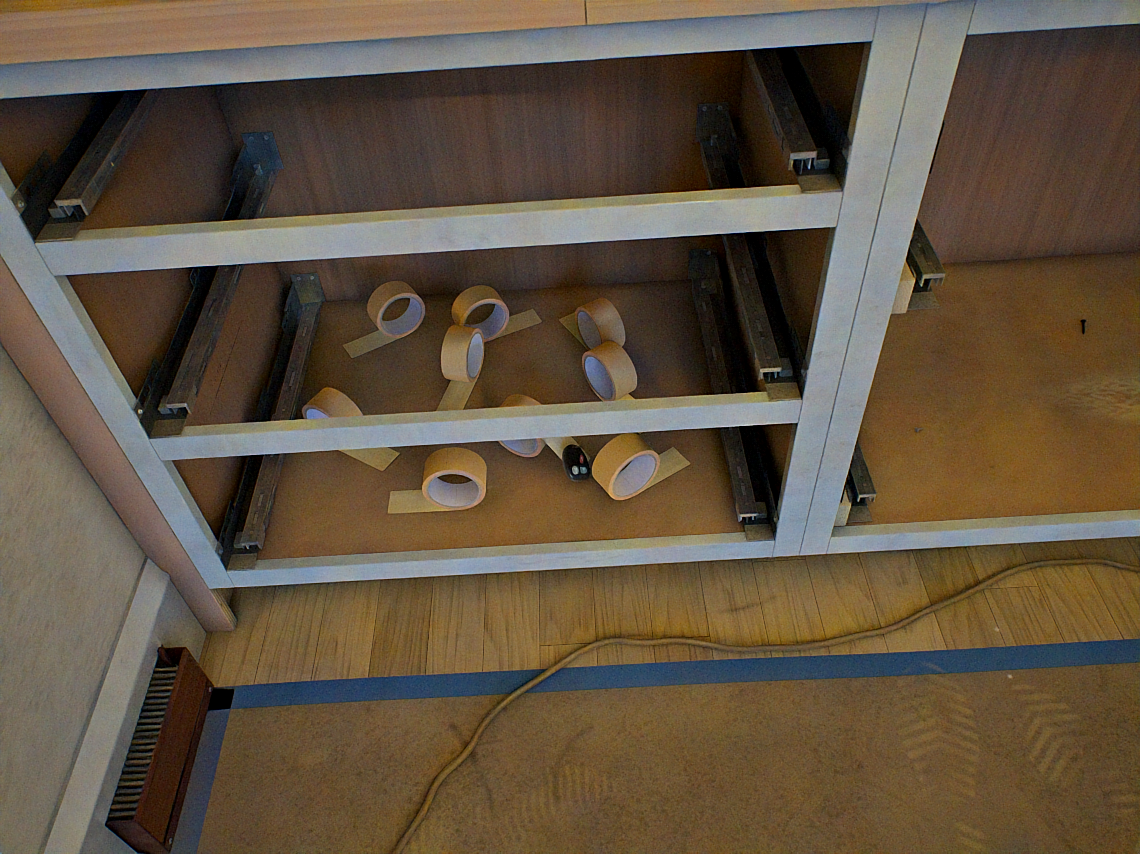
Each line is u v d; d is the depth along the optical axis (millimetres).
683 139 1435
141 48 689
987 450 1322
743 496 1251
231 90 1353
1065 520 1228
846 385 1015
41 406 997
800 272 1081
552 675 1275
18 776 921
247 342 1424
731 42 726
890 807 1127
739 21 714
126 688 1114
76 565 1047
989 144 1459
